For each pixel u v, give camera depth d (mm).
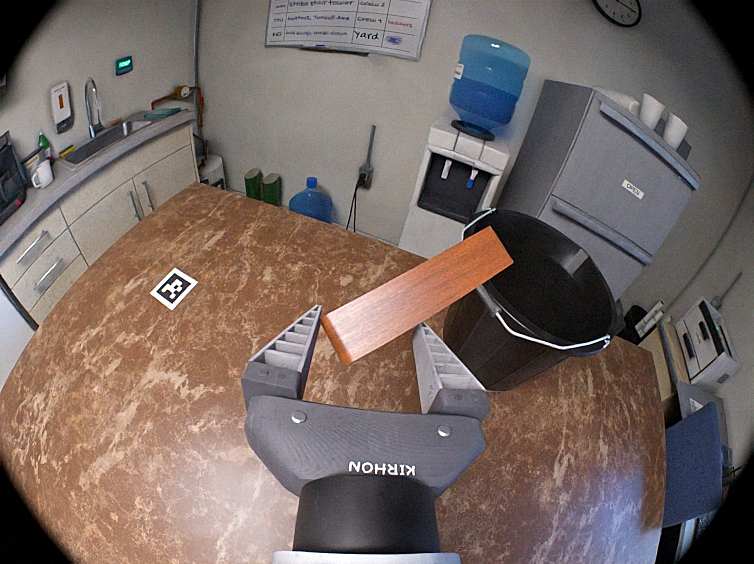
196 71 1345
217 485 317
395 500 66
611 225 607
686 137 613
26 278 425
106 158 677
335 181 1658
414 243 1280
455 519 335
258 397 105
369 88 1214
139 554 151
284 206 1925
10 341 320
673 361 682
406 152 1390
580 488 356
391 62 1087
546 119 796
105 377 369
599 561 197
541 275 564
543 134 808
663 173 430
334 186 1684
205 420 393
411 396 504
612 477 359
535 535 294
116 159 754
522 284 603
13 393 184
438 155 1078
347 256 743
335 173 1620
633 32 468
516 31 778
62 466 180
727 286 629
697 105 458
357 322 178
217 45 1193
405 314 182
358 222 1803
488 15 773
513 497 362
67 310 425
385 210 1674
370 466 84
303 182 1740
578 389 542
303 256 717
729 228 630
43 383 270
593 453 415
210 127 1662
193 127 1618
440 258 195
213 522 265
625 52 570
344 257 738
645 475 336
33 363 280
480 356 442
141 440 320
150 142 899
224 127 1630
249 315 568
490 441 448
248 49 1192
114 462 262
